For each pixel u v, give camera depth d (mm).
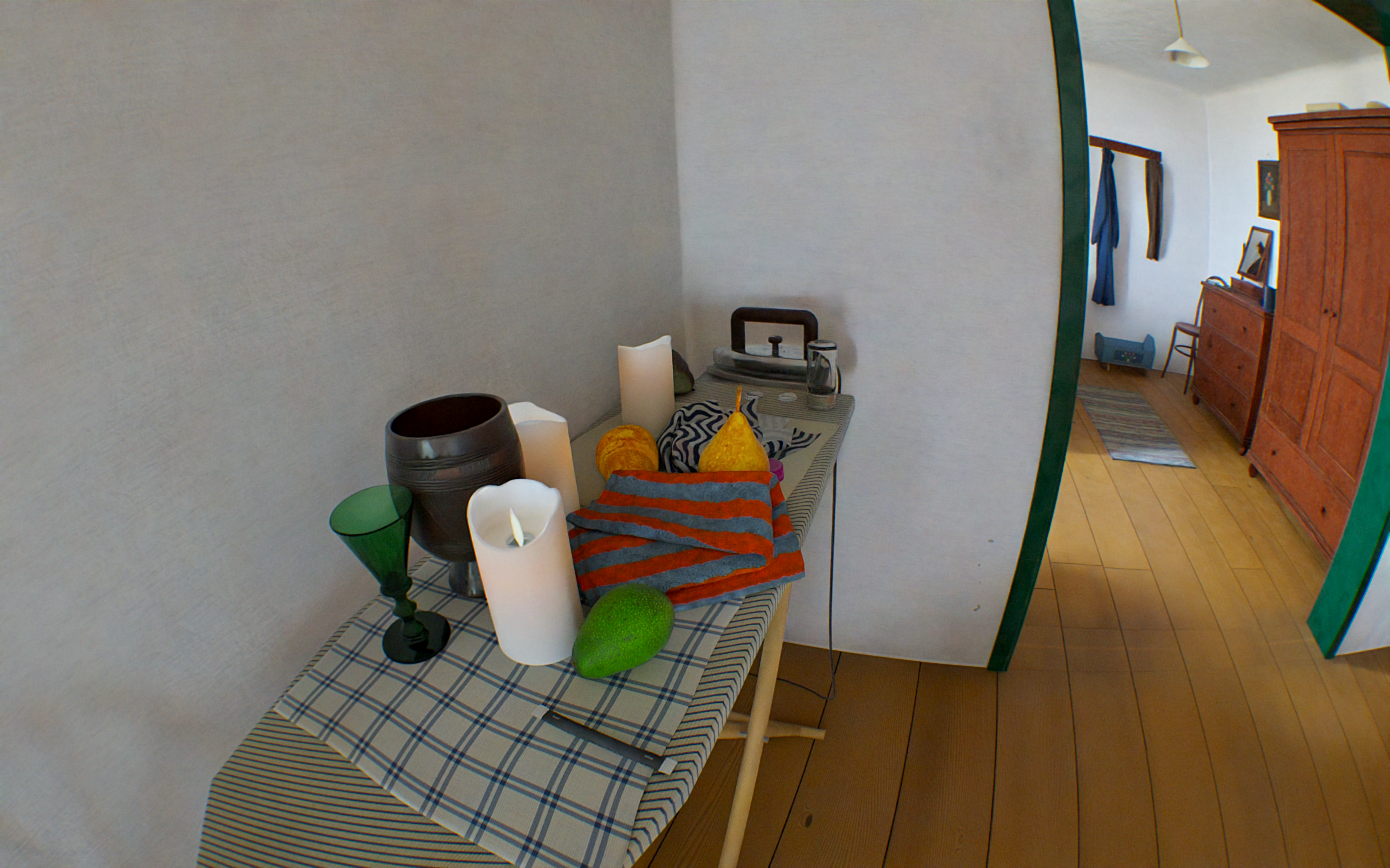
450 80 597
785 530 560
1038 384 1143
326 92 430
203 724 329
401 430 481
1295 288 1554
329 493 522
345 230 504
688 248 1330
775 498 592
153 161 261
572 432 983
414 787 301
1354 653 808
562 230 889
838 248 1214
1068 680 1301
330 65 423
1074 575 1719
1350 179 916
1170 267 3455
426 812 283
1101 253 3589
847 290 1239
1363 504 829
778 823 1067
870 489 1379
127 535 277
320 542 510
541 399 891
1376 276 859
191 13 237
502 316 782
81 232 204
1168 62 2407
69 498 216
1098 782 957
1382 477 729
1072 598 1613
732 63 1139
